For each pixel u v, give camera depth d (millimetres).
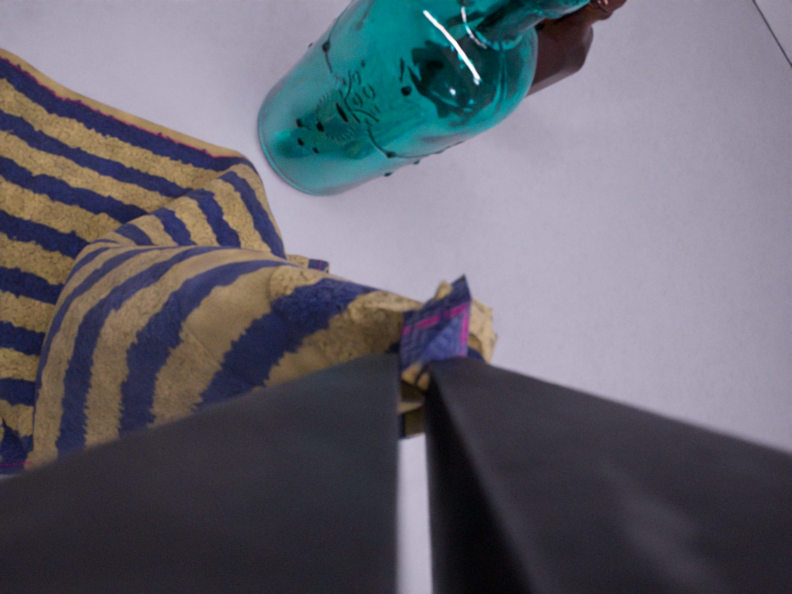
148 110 359
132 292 194
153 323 178
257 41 395
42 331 301
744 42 659
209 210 331
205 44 378
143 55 360
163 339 176
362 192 423
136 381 200
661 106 584
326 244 407
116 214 328
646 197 564
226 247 184
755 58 667
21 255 300
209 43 380
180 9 373
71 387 233
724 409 595
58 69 338
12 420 287
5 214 297
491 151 480
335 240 411
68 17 342
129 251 223
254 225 346
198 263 176
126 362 196
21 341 295
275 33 401
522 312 483
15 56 317
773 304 648
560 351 499
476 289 463
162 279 184
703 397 581
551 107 515
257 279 149
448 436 58
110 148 343
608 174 542
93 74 347
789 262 669
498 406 57
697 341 583
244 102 388
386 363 93
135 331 185
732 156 633
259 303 146
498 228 478
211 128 376
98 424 241
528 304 487
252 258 168
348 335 128
